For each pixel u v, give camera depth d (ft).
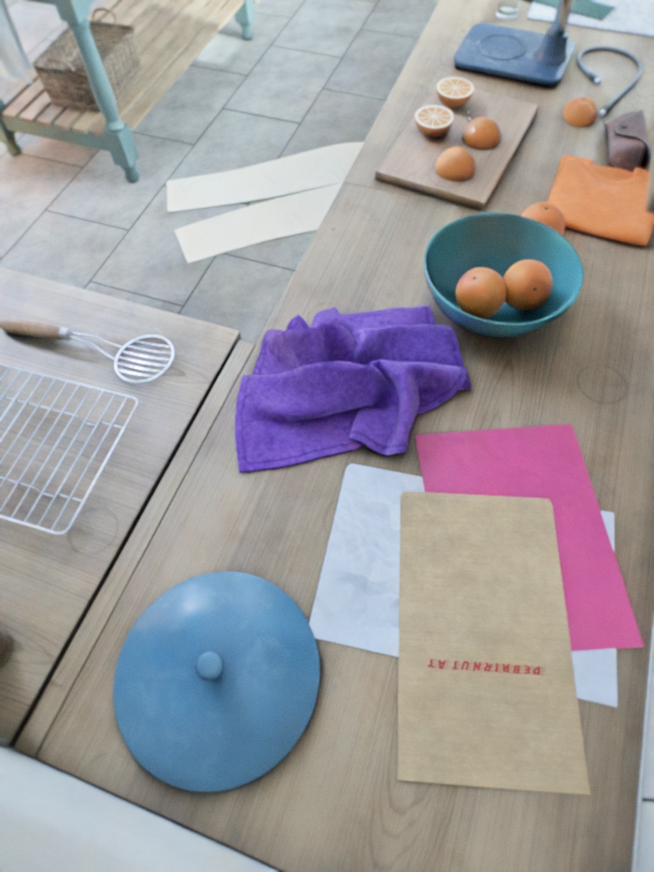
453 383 2.823
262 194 8.237
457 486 2.623
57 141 9.022
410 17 10.677
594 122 3.979
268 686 2.143
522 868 1.928
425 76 4.313
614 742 2.106
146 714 2.120
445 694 2.195
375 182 3.715
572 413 2.811
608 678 2.210
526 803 2.019
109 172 8.605
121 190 8.390
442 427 2.789
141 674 2.188
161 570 2.468
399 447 2.619
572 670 2.221
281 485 2.655
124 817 1.802
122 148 7.913
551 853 1.946
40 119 8.145
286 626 2.276
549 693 2.185
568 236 3.426
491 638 2.286
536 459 2.686
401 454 2.721
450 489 2.616
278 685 2.150
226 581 2.385
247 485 2.659
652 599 2.358
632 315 3.111
